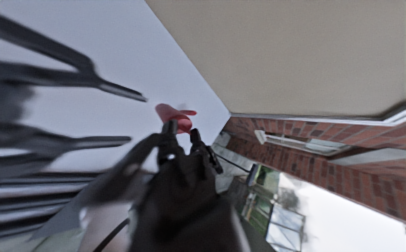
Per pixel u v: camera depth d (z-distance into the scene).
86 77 0.067
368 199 1.155
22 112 0.060
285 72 0.427
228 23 0.350
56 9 0.267
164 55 0.489
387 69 0.293
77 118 0.329
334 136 0.816
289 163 1.799
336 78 0.369
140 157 0.058
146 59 0.438
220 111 0.954
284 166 1.808
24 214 0.292
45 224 0.299
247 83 0.581
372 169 1.125
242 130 1.830
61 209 0.316
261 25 0.319
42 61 0.267
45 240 0.805
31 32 0.051
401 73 0.289
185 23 0.412
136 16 0.387
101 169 0.399
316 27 0.275
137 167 0.053
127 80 0.404
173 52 0.518
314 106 0.532
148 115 0.488
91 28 0.315
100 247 0.242
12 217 0.279
